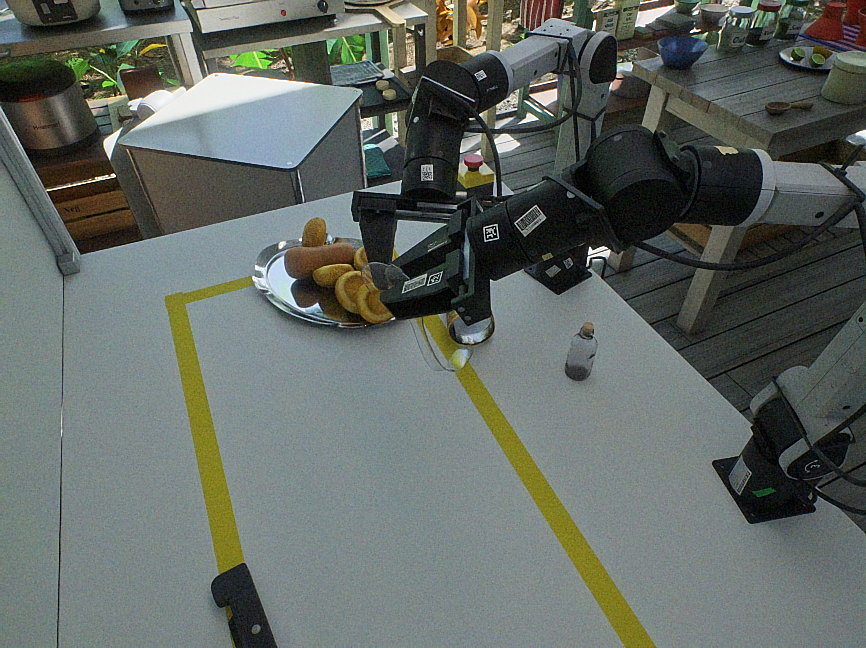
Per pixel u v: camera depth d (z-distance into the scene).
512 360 0.933
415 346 0.957
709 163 0.425
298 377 0.912
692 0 3.281
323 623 0.654
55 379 0.886
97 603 0.674
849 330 0.589
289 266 1.034
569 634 0.643
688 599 0.669
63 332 0.991
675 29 3.019
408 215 0.607
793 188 0.435
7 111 1.976
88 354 0.953
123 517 0.748
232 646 0.639
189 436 0.836
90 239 2.349
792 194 0.436
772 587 0.678
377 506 0.754
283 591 0.680
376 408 0.867
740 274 2.019
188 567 0.701
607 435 0.828
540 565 0.697
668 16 3.096
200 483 0.781
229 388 0.898
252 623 0.638
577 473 0.785
